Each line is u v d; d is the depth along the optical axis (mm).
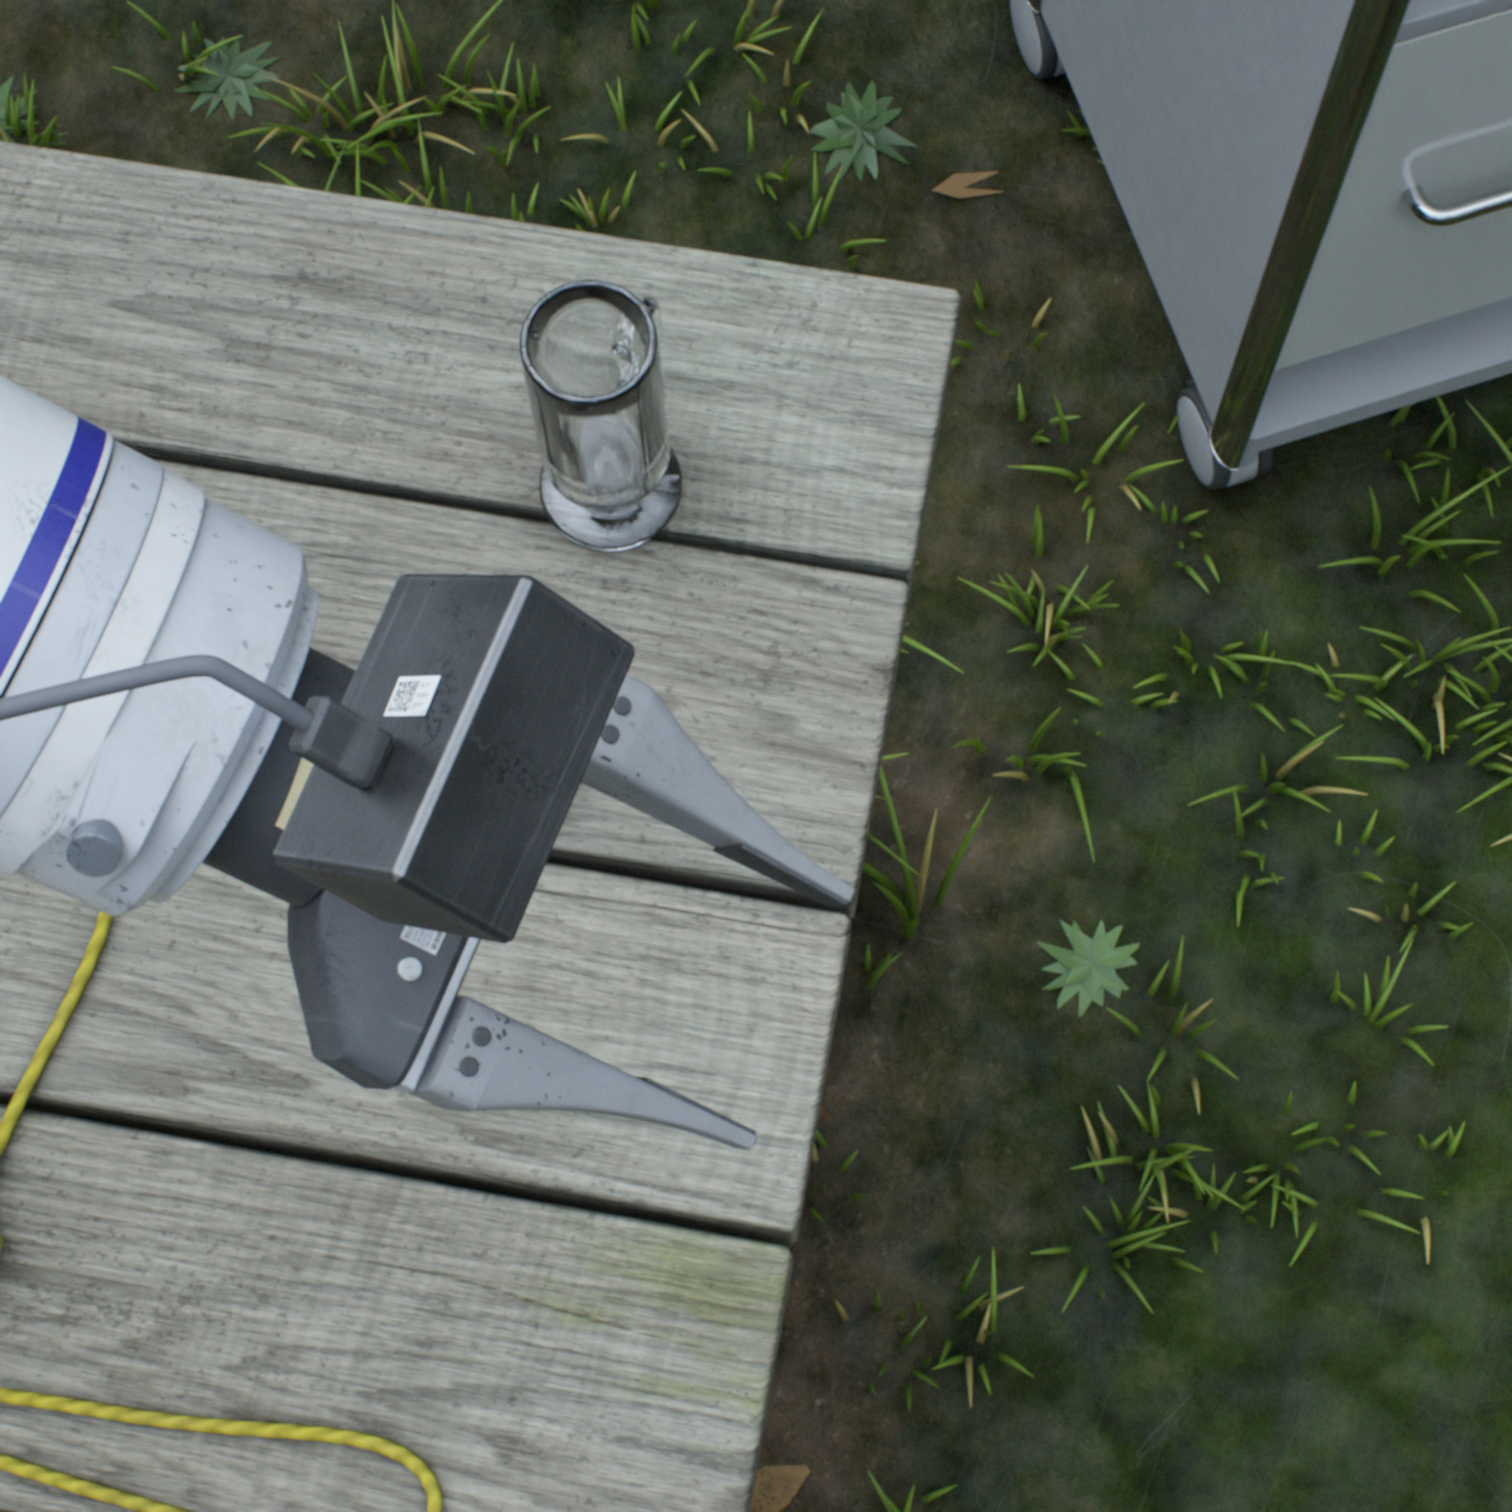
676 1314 1061
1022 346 1996
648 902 1111
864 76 2065
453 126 2059
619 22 2083
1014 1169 1816
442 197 2022
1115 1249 1799
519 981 1102
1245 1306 1786
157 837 595
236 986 1104
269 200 1209
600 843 1119
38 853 598
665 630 1147
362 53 2079
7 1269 1071
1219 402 1844
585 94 2065
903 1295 1793
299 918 641
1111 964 1853
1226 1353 1777
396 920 569
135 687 524
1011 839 1883
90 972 1102
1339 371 1858
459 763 533
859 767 1127
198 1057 1095
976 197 2033
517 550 1158
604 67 2072
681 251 1198
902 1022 1847
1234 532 1948
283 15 2090
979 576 1942
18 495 577
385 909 562
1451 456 1963
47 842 590
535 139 2043
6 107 2050
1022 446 1972
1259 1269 1793
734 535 1158
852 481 1164
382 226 1205
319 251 1201
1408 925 1860
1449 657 1908
